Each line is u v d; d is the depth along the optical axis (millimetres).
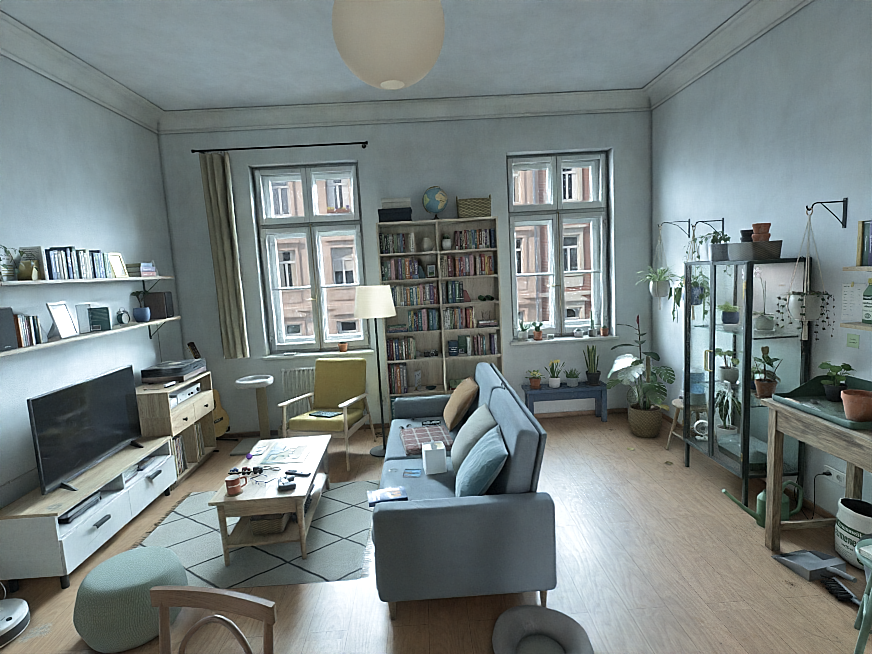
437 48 1677
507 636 2027
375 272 4930
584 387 4867
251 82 3972
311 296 5016
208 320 4935
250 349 4983
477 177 4850
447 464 3045
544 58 3821
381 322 4993
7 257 2799
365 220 4866
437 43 1658
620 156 4870
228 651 2171
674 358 4664
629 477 3658
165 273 4695
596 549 2778
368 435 4910
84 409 3082
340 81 4055
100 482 2967
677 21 3332
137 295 3986
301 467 3138
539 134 4819
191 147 4730
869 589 2021
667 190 4612
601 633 2156
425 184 4842
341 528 3149
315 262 4968
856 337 2687
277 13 2948
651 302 5057
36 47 3135
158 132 4687
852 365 2723
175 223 4811
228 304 4727
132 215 4207
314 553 2885
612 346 5100
